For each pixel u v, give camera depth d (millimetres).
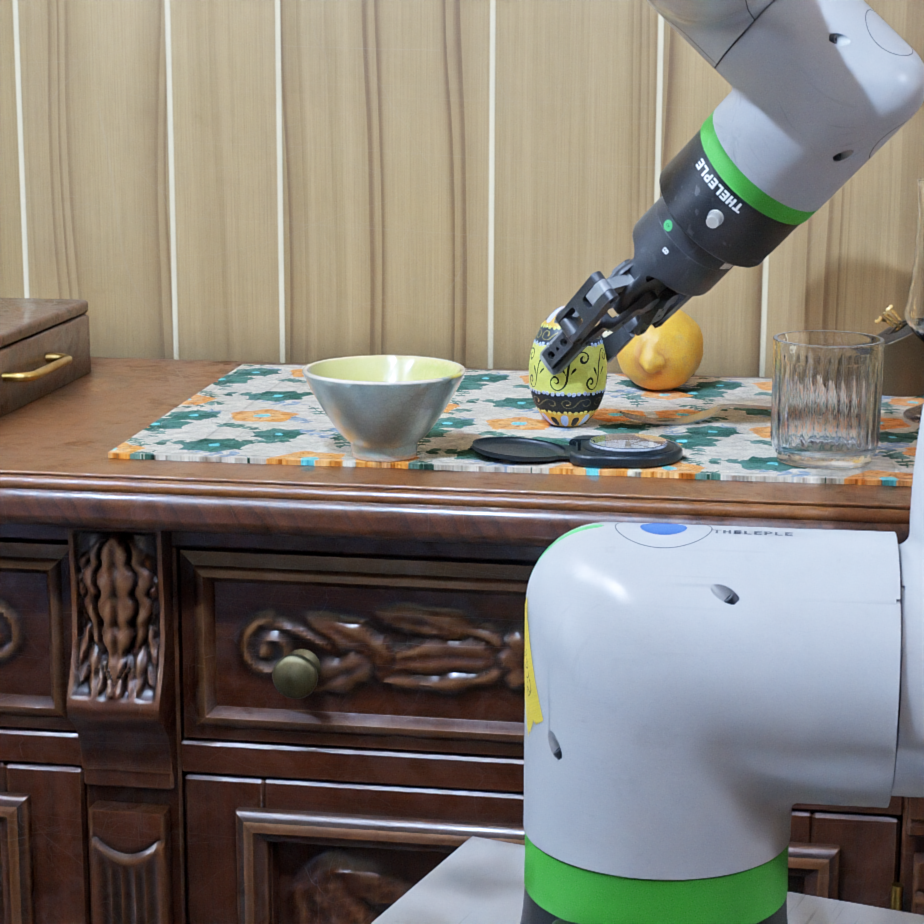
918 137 1864
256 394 1792
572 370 1624
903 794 1020
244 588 1544
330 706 1553
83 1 1957
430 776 1544
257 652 1553
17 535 1556
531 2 1893
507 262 1945
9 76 1983
